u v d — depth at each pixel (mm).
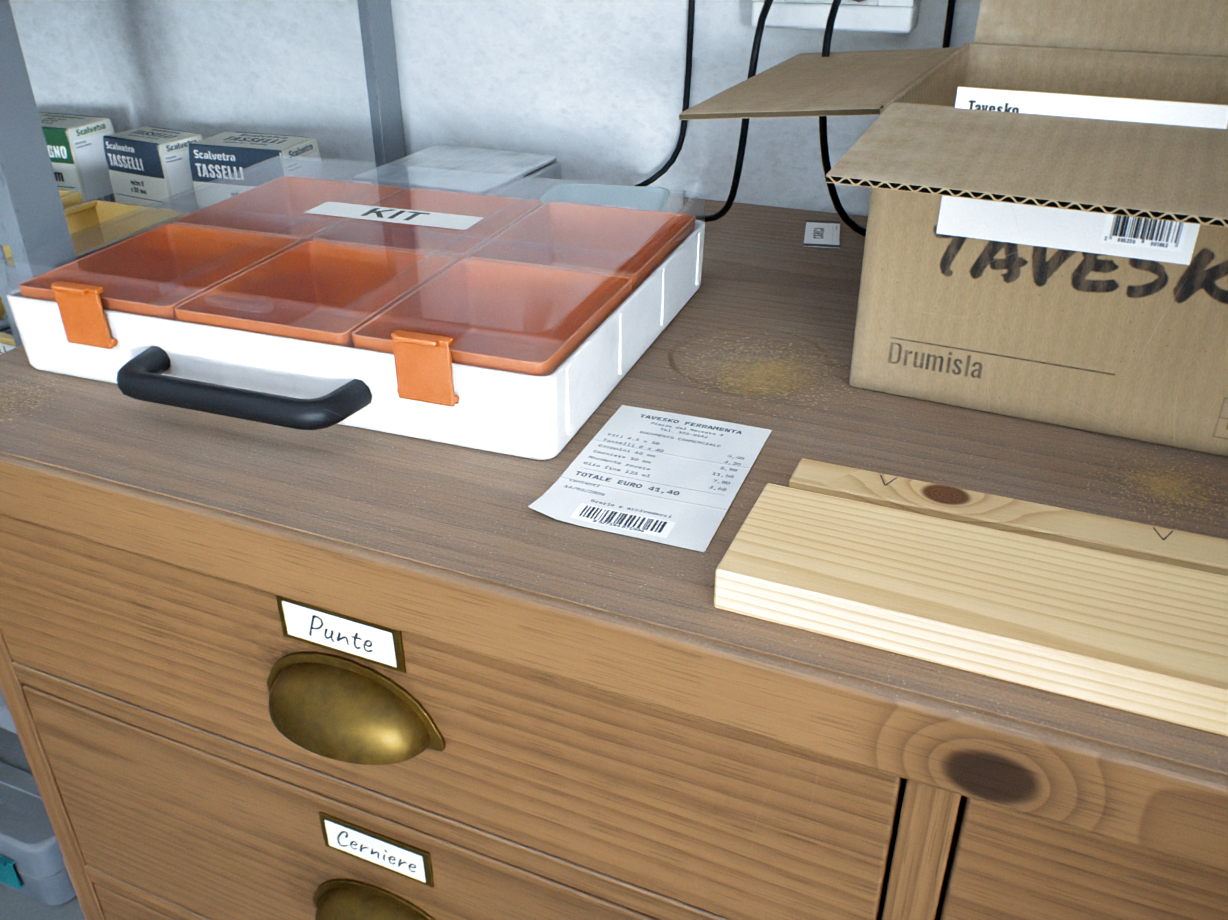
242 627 528
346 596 456
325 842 584
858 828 420
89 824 697
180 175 989
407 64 973
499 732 483
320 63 1010
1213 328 478
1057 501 469
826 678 372
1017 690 363
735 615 401
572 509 466
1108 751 339
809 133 854
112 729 628
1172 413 502
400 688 496
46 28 1130
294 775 570
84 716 634
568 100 925
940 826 402
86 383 590
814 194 875
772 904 461
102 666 600
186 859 664
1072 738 344
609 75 901
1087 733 345
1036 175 407
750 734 421
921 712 360
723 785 440
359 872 587
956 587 385
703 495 476
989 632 362
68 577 572
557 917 530
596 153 936
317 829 585
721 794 443
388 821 554
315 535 454
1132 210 377
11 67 621
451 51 949
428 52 959
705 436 525
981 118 470
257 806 600
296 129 1056
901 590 383
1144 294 485
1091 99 459
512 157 909
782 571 395
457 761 506
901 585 386
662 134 903
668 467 499
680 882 479
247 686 550
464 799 517
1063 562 397
